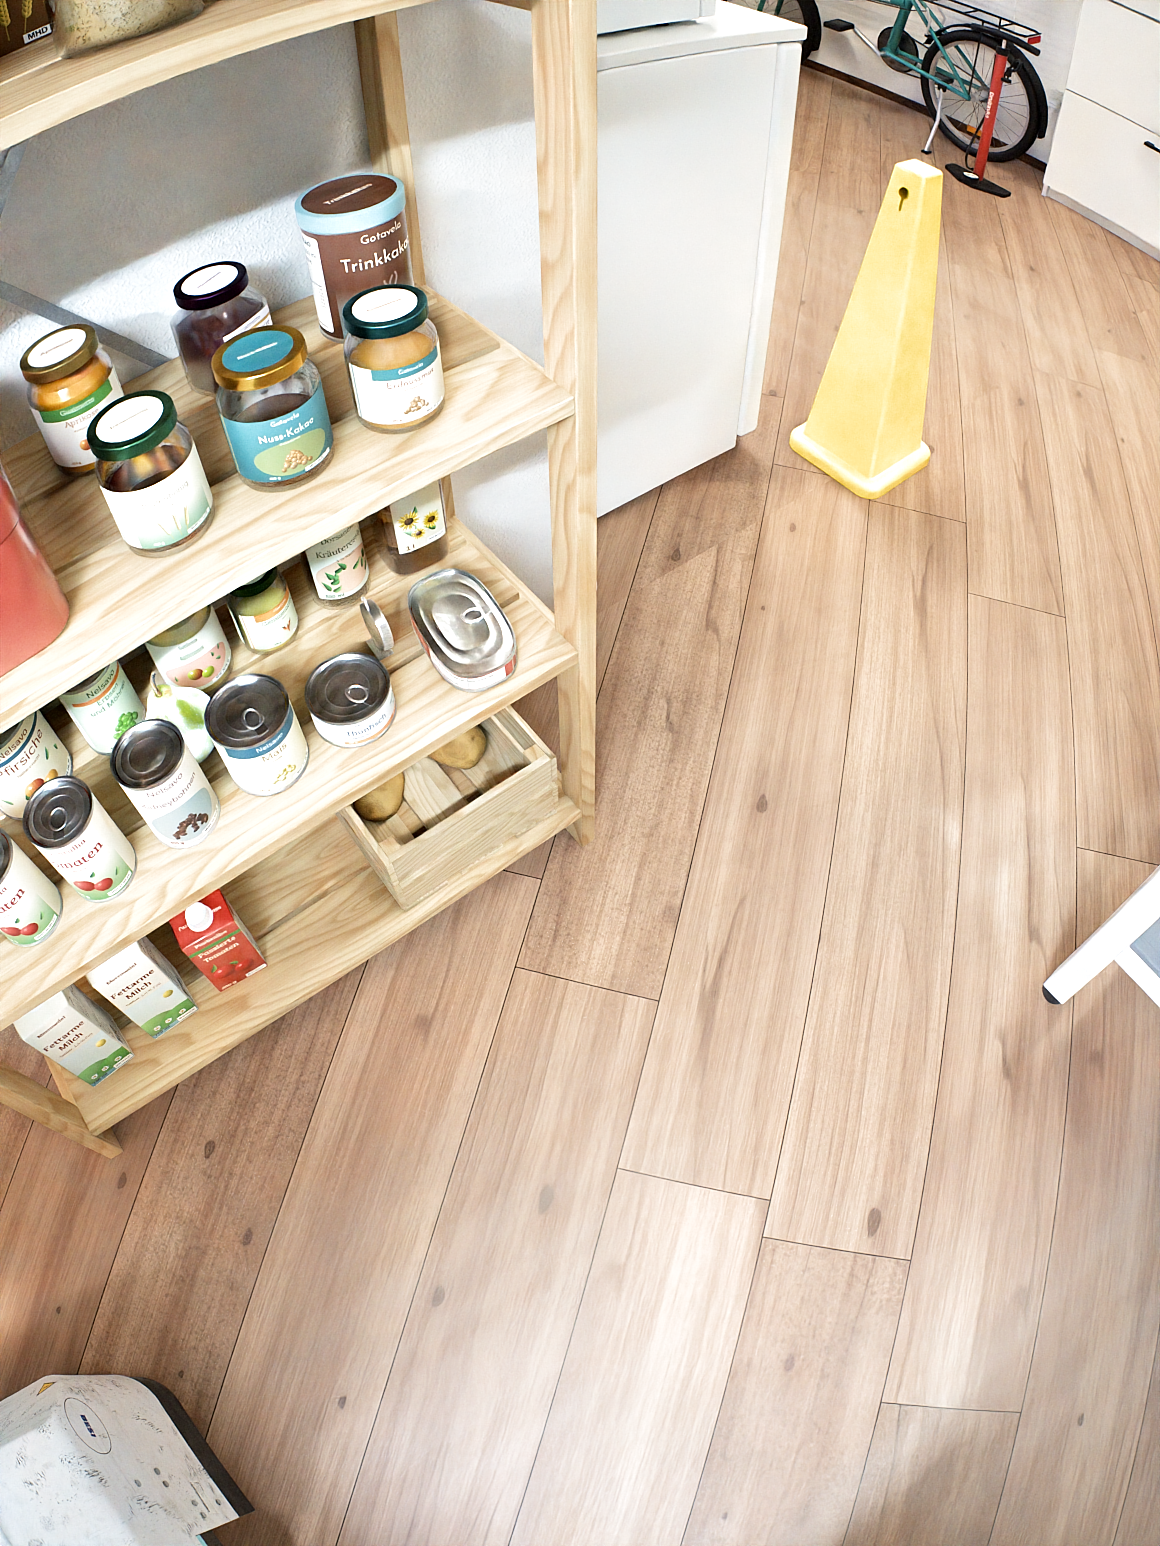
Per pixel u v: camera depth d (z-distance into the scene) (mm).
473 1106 1168
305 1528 861
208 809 889
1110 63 2092
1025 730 1461
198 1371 968
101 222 674
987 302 2187
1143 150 2208
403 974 1266
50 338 658
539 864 1352
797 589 1623
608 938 1291
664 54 1040
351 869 1240
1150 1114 1114
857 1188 1096
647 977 1260
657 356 1472
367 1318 1018
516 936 1294
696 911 1310
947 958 1259
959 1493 863
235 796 927
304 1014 1234
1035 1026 1198
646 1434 938
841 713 1483
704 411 1647
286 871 1239
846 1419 934
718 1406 954
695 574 1642
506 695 987
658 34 1056
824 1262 1047
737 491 1758
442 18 716
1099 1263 1010
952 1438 906
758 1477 901
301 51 667
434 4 700
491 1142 1143
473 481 1205
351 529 979
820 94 3080
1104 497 1775
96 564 663
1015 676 1520
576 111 545
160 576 652
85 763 951
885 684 1512
